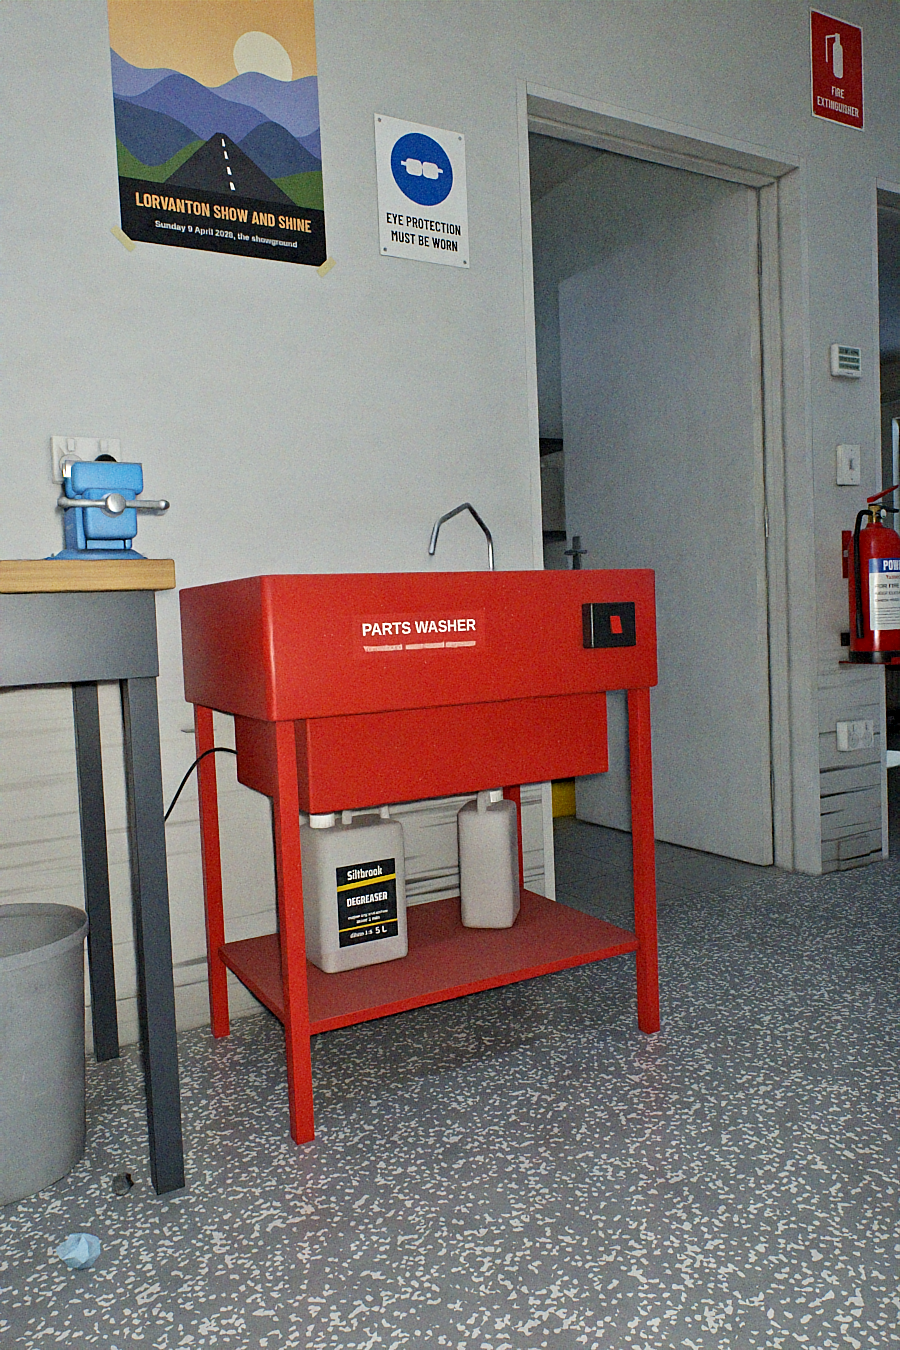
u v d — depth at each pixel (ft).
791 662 9.465
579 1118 5.105
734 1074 5.514
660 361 10.537
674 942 7.716
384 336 7.026
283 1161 4.812
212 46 6.372
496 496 7.520
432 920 6.625
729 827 10.098
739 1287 3.796
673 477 10.477
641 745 5.982
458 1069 5.710
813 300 9.169
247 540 6.571
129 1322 3.740
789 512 9.376
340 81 6.814
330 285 6.815
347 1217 4.341
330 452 6.846
